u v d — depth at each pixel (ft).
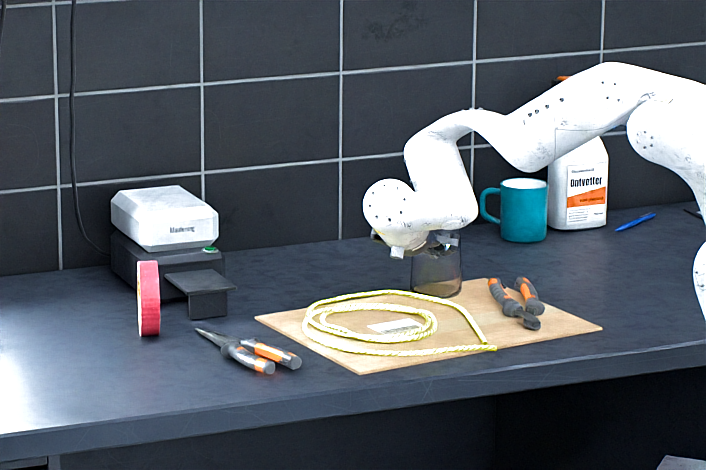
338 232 11.854
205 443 11.759
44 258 11.302
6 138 11.078
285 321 10.340
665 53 12.299
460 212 9.435
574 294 10.760
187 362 9.796
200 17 11.285
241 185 11.589
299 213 11.746
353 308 10.478
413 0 11.681
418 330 10.107
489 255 11.491
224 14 11.327
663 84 9.066
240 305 10.658
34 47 11.015
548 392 11.721
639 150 8.724
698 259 8.503
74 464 11.521
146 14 11.180
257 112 11.522
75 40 11.081
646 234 11.865
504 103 12.020
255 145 11.563
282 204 11.699
